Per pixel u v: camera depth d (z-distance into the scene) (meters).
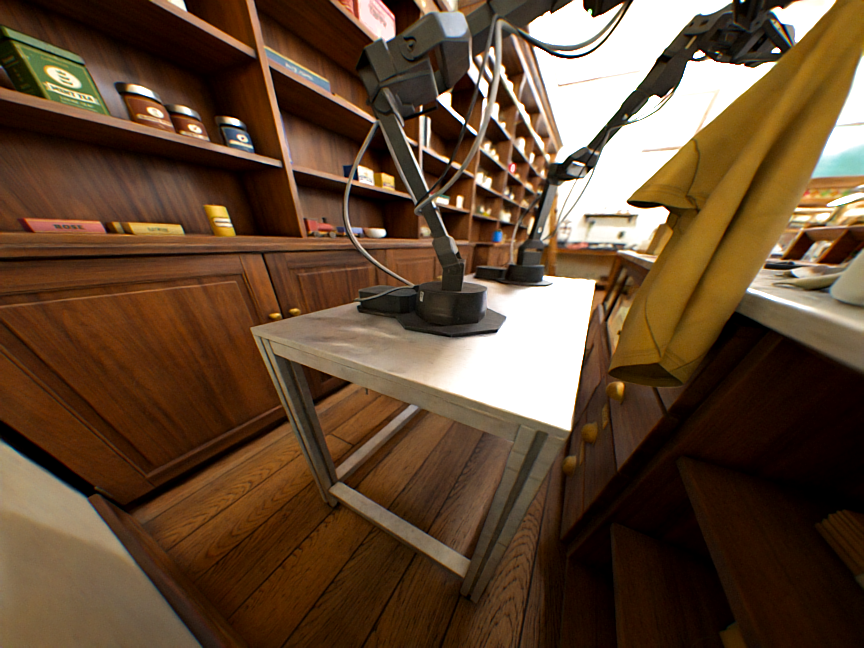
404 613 0.547
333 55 0.964
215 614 0.495
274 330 0.407
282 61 0.709
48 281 0.461
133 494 0.669
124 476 0.642
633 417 0.454
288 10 0.775
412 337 0.401
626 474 0.430
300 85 0.752
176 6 0.516
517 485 0.298
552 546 0.677
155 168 0.706
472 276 1.059
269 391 0.915
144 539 0.566
